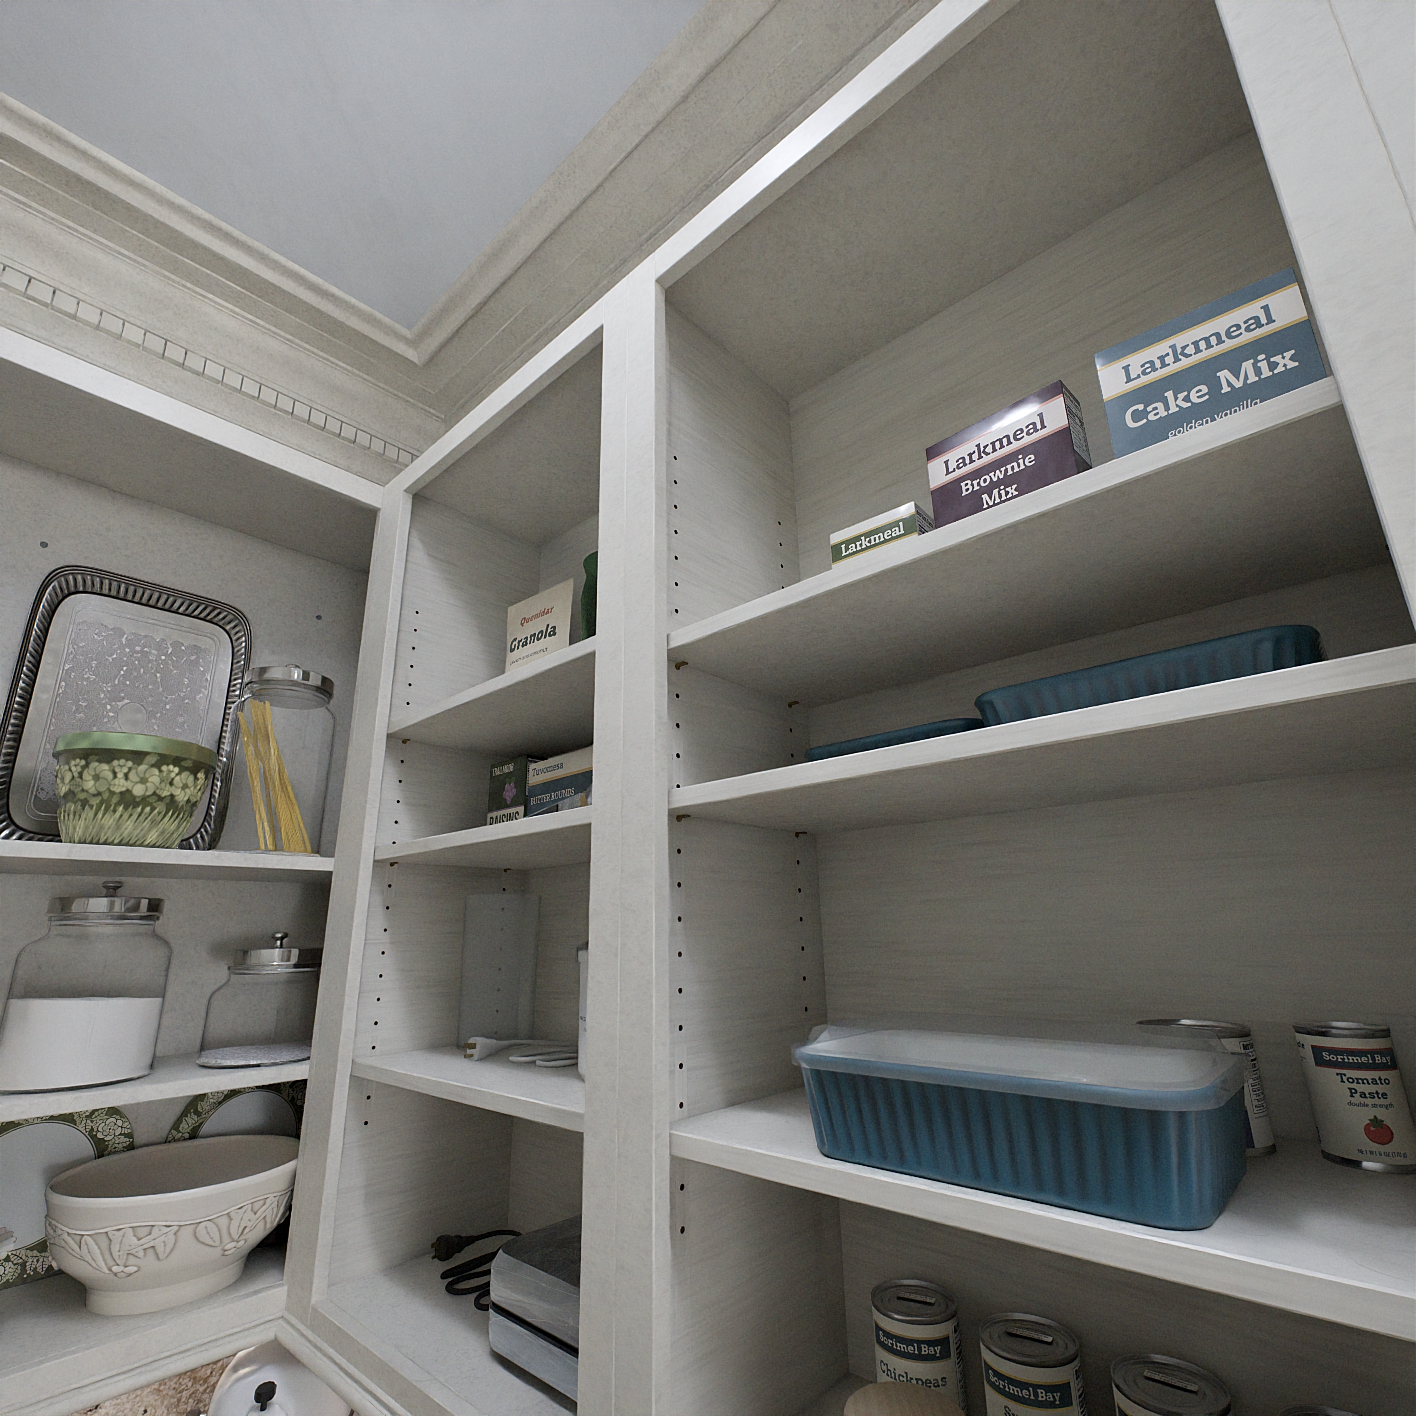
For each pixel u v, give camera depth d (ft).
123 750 3.273
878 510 3.090
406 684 3.969
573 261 4.287
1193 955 2.061
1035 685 1.939
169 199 3.895
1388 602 1.931
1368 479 1.255
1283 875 1.964
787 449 3.469
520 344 4.879
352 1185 3.284
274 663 4.609
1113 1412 1.980
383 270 4.369
